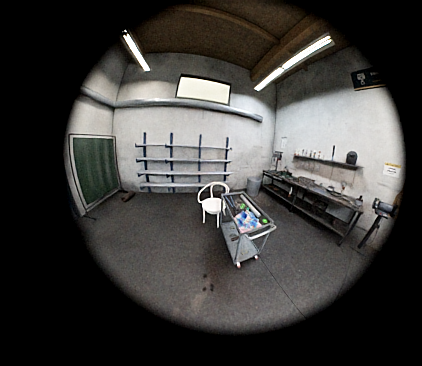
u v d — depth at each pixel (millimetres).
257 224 799
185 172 2312
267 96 3050
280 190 2888
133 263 402
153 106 1769
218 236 1320
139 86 1386
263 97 2994
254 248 1019
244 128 2973
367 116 625
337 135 1375
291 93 2482
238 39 1255
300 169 2449
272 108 3249
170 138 2137
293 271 636
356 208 636
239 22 682
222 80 2321
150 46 871
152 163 2093
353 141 1027
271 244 1170
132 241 677
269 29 814
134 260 446
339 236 907
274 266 776
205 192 2878
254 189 2864
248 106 2855
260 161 3512
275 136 3487
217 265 806
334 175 1479
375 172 585
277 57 1422
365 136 755
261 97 2963
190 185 2389
